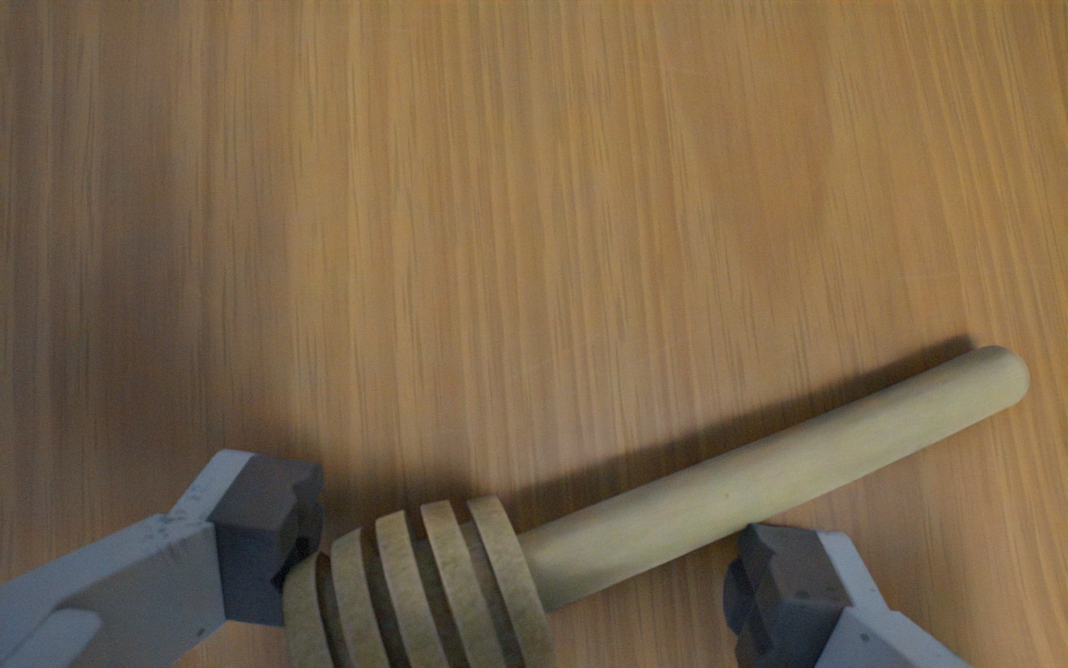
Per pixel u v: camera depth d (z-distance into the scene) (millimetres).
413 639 77
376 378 110
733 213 119
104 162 112
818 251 119
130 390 107
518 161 117
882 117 124
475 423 110
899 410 103
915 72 126
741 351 116
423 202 115
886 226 121
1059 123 127
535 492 110
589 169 118
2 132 111
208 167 113
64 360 107
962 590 113
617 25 123
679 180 119
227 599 87
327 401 109
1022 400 119
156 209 111
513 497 109
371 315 112
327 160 115
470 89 119
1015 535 115
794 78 124
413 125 117
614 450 112
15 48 113
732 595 99
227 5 117
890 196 122
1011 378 107
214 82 115
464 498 109
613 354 114
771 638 85
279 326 110
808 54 125
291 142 115
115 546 74
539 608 82
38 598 65
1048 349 120
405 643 76
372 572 87
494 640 79
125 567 71
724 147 121
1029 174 125
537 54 121
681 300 116
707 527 94
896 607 111
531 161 118
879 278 120
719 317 116
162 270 110
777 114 123
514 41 121
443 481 109
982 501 115
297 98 116
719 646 108
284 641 103
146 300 109
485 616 79
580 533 92
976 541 114
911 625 79
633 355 114
